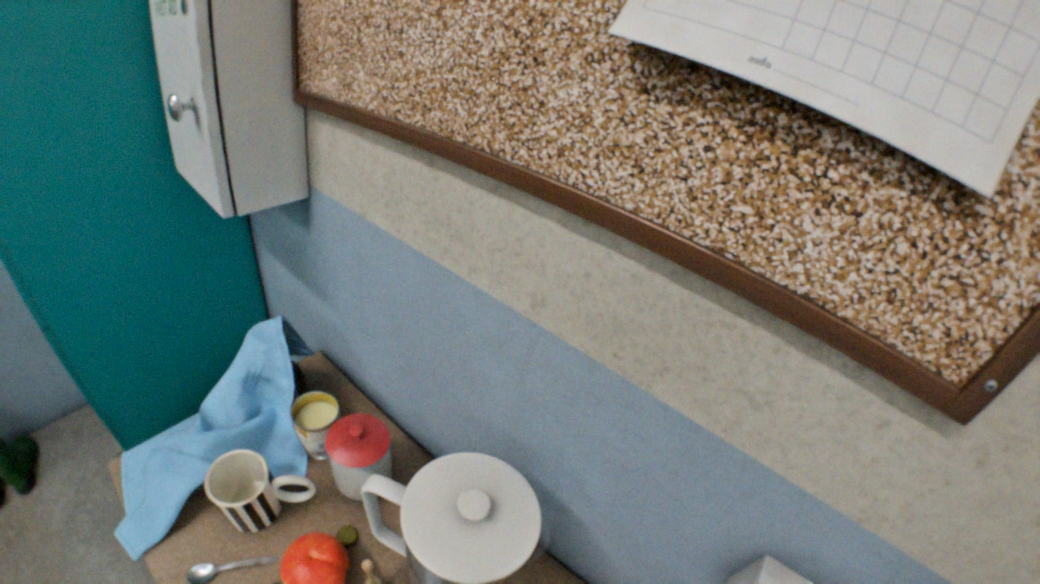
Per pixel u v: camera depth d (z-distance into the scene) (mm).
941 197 143
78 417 1276
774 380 249
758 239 213
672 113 216
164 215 624
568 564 512
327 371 722
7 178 391
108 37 419
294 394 615
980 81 114
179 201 635
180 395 812
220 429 507
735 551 322
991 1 98
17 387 1060
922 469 196
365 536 500
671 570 386
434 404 556
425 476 356
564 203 283
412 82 332
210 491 424
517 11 246
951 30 114
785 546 285
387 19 319
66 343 557
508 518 335
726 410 281
